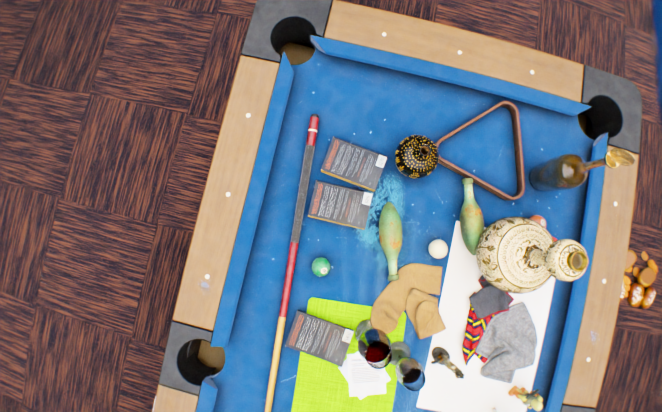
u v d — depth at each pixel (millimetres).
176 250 1840
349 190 1079
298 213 1070
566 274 722
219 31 1955
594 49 1949
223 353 1203
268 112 1083
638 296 1765
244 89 1089
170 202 1864
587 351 1011
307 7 1113
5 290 1817
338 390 1043
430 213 1095
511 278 901
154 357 1787
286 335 1061
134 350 1790
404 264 1080
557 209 1096
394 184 1104
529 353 1019
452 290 1071
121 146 1893
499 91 1089
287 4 1114
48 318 1803
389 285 1070
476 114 1125
